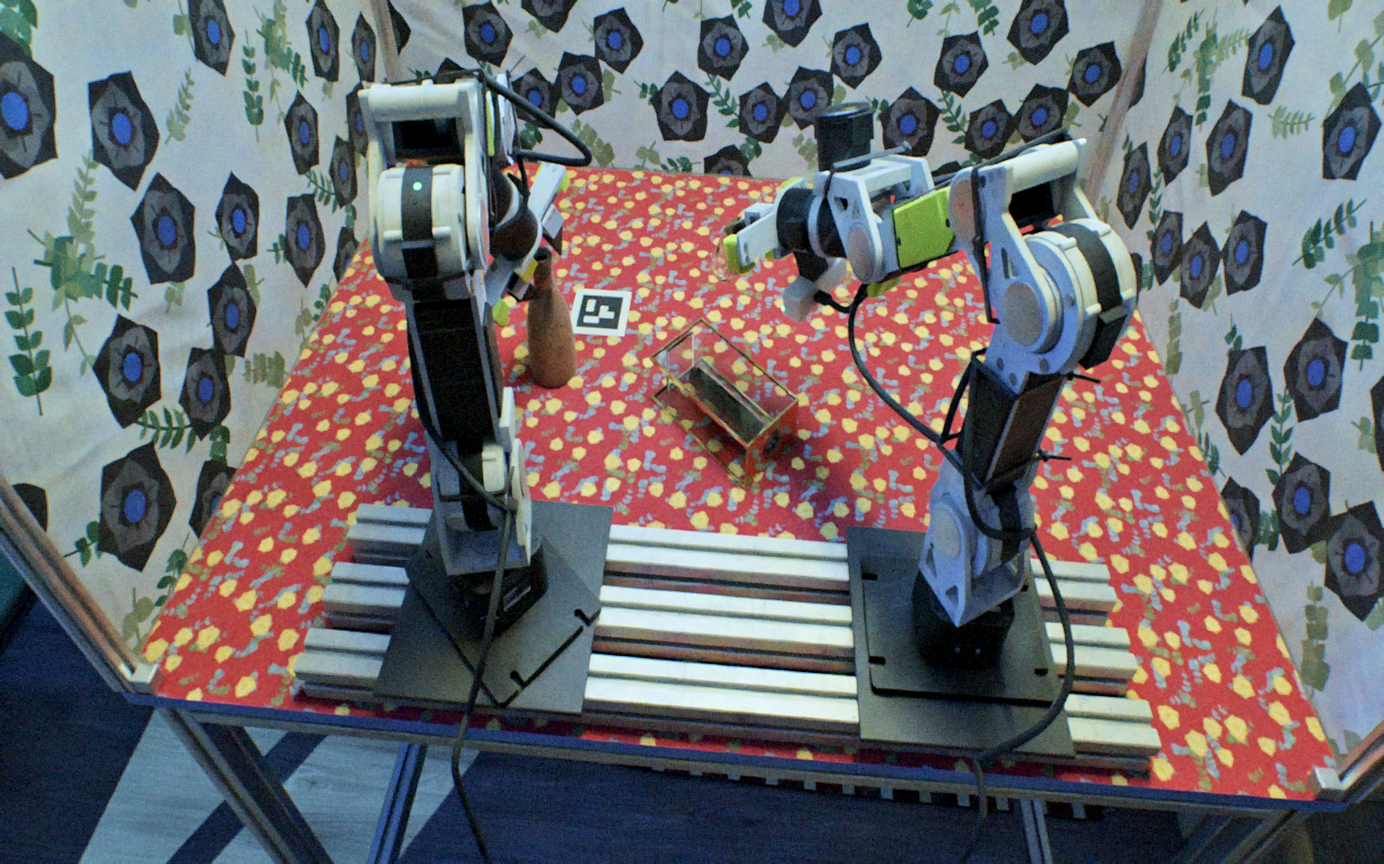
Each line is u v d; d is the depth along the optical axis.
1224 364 0.944
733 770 0.780
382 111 0.537
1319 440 0.783
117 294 0.732
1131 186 1.191
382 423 0.983
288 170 1.003
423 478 0.931
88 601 0.692
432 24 1.232
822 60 1.223
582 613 0.762
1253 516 0.878
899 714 0.713
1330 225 0.781
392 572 0.800
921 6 1.165
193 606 0.817
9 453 0.627
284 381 1.019
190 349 0.836
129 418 0.754
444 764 1.643
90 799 1.578
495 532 0.730
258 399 0.963
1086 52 1.185
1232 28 0.954
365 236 1.223
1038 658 0.740
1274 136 0.870
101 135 0.703
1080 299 0.494
